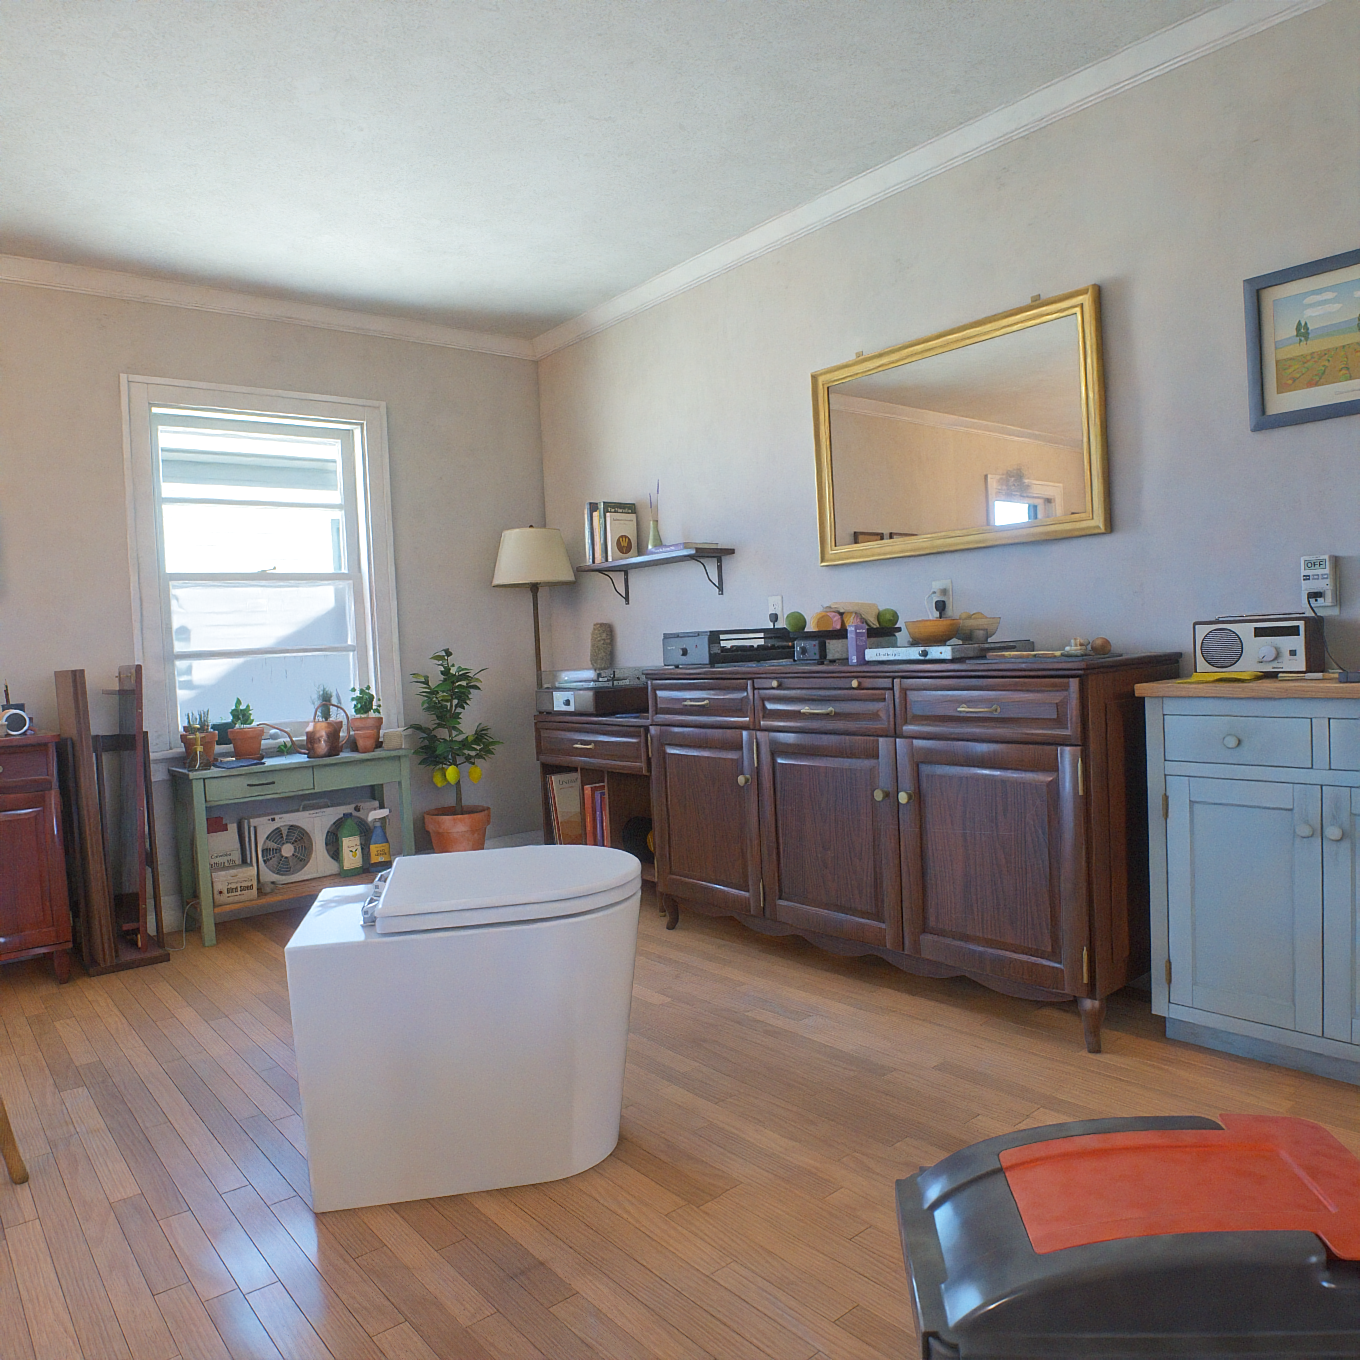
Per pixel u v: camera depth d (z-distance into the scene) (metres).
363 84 2.460
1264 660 2.175
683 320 3.909
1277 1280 0.711
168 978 3.120
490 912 1.728
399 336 4.280
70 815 3.394
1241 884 2.088
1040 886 2.291
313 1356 1.366
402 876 1.929
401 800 3.944
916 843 2.558
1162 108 2.442
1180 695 2.141
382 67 2.392
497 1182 1.799
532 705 4.717
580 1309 1.452
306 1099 1.706
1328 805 1.942
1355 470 2.177
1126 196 2.532
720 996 2.754
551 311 4.267
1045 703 2.255
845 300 3.277
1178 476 2.485
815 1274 1.508
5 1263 1.599
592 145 2.847
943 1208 0.901
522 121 2.691
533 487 4.724
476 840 4.144
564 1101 1.808
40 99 2.403
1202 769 2.133
